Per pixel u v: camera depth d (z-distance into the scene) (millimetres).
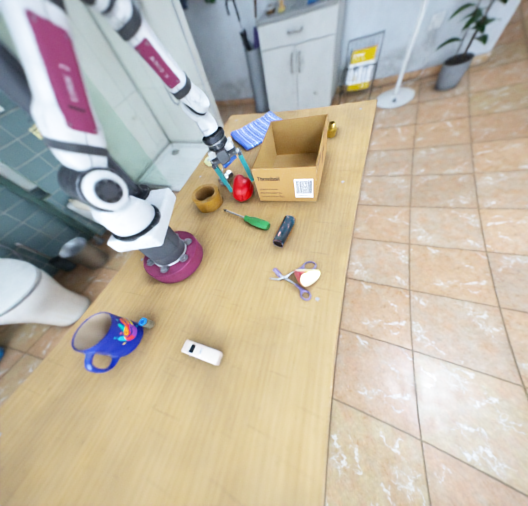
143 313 611
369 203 1707
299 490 371
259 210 739
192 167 2512
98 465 452
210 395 464
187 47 1983
